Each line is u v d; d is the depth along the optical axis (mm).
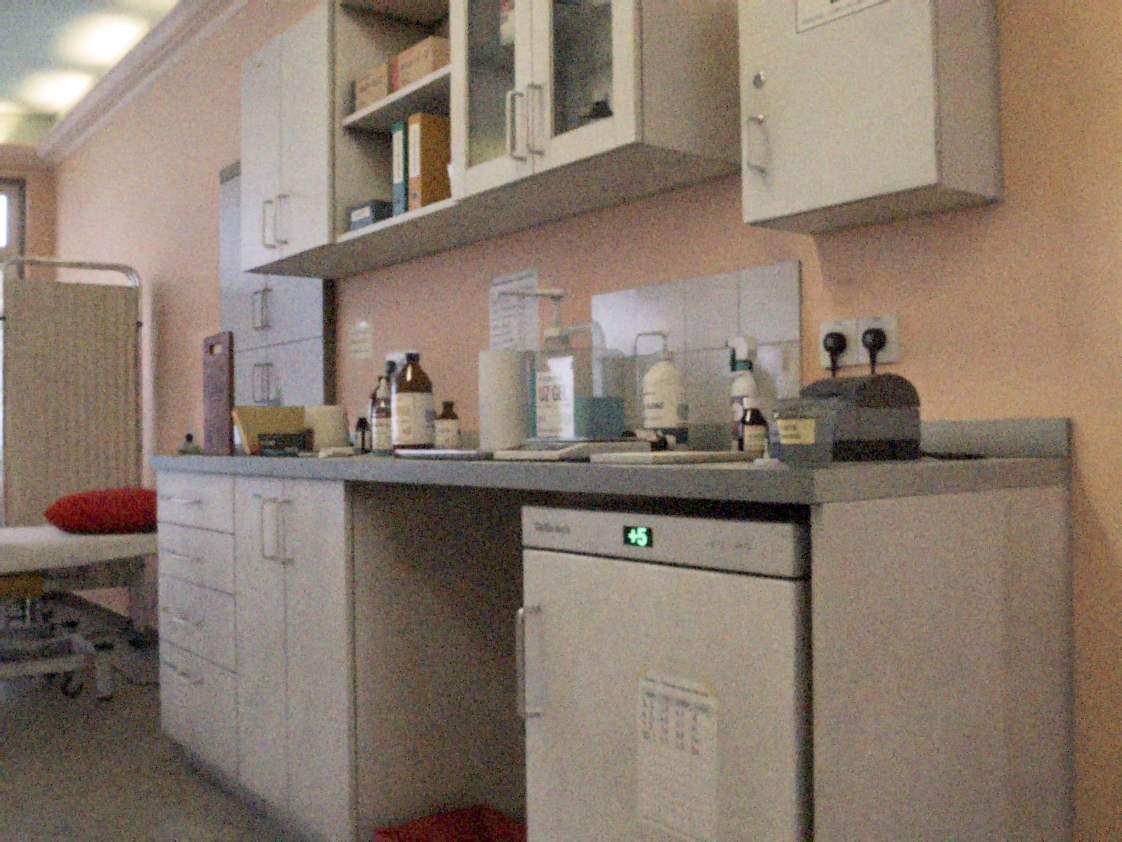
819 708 1262
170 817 2709
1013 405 1685
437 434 2726
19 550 3754
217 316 4368
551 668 1649
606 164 2060
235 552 2679
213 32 4408
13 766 3132
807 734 1292
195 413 4572
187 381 4650
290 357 3701
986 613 1463
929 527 1386
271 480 2502
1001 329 1701
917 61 1605
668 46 1953
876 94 1664
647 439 1991
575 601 1603
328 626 2271
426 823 2270
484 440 2408
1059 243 1624
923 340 1814
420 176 2560
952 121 1612
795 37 1789
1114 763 1556
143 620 4914
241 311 4048
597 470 1549
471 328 2898
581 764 1593
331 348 3523
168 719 3097
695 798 1406
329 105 2865
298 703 2392
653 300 2328
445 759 2342
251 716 2606
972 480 1445
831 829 1259
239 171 4060
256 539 2573
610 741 1541
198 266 4544
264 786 2548
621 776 1522
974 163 1645
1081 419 1599
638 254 2375
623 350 2405
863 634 1300
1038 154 1649
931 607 1386
